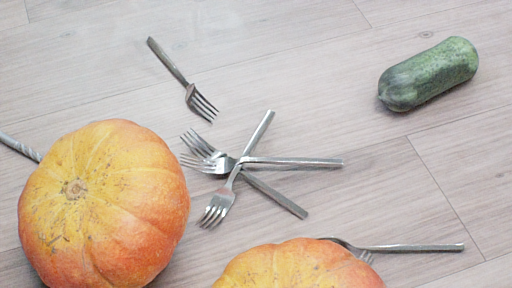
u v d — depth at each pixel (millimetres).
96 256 770
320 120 1004
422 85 981
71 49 1118
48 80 1077
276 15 1145
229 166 942
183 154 945
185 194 808
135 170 791
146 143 820
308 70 1066
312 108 1019
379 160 957
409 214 902
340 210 910
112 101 1044
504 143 966
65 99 1051
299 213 902
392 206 910
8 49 1126
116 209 776
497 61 1064
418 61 991
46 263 789
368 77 1052
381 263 860
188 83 1046
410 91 975
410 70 981
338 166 944
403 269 853
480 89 1029
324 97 1031
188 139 979
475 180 929
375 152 965
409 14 1136
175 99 1041
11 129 1019
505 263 850
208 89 1050
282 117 1011
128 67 1086
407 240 878
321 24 1128
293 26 1127
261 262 726
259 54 1091
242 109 1023
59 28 1150
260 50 1096
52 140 1002
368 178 939
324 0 1164
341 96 1031
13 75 1088
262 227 900
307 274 705
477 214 897
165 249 794
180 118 1018
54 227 791
